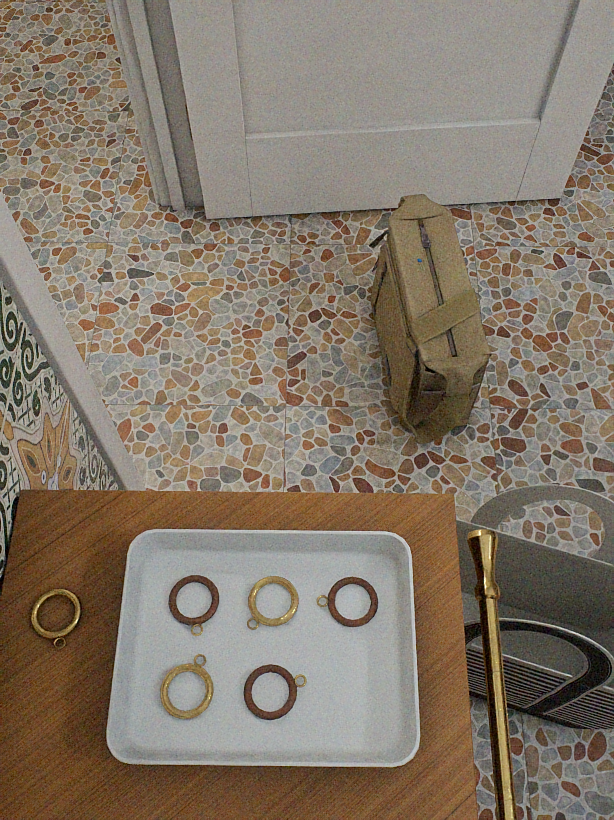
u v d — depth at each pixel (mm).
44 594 634
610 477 1550
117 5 1405
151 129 1653
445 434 1475
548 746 1332
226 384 1643
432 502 674
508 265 1781
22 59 2080
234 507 672
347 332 1701
